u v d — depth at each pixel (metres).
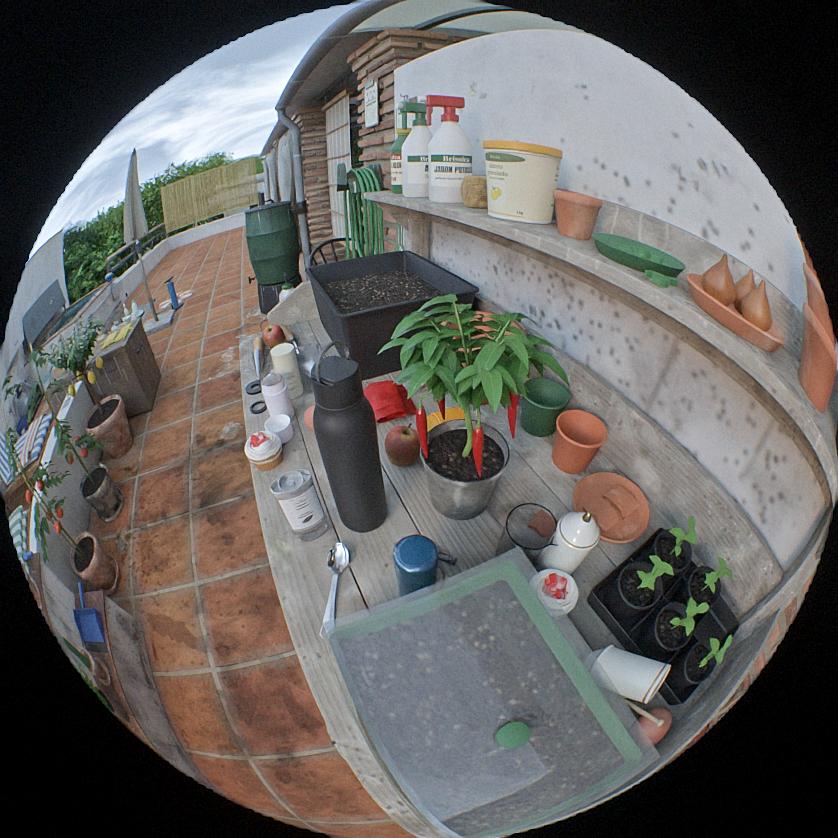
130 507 1.493
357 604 0.415
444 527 0.505
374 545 0.483
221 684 0.905
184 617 1.097
